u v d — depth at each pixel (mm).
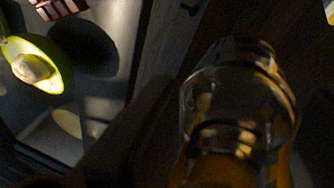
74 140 1049
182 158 1619
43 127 1055
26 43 274
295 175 61
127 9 241
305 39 1055
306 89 1244
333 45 1028
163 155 51
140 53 309
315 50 1074
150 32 385
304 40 1060
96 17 266
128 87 344
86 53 322
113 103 393
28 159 982
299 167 59
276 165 1252
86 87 389
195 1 661
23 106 920
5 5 314
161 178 52
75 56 337
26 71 285
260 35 1123
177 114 66
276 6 1001
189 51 1361
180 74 1528
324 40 1027
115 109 405
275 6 1003
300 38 1061
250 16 1075
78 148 1029
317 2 932
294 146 64
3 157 1165
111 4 244
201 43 1288
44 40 286
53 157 977
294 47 1102
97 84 369
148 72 547
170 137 58
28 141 996
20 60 283
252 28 1113
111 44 289
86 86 387
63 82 310
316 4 938
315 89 54
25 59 282
